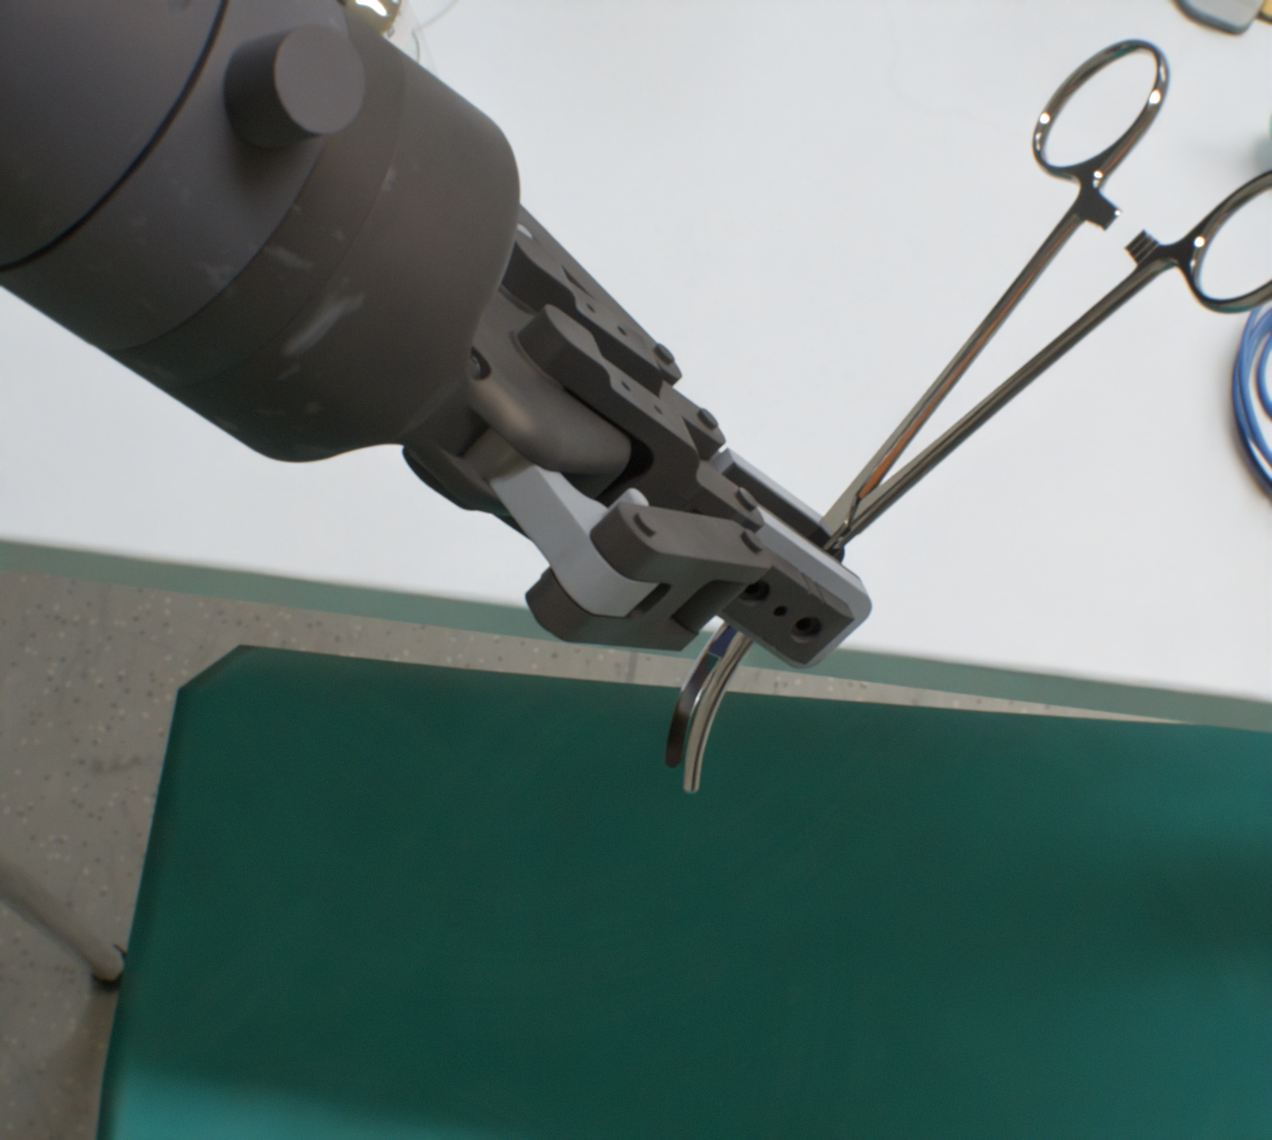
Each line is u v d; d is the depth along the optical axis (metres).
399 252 0.582
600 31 0.964
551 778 1.168
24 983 1.633
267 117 0.551
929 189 0.934
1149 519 0.889
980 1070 1.118
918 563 0.890
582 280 0.687
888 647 0.882
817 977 1.135
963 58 0.950
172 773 1.174
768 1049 1.127
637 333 0.669
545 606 0.601
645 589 0.608
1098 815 1.145
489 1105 1.128
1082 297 0.917
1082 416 0.903
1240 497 0.890
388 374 0.591
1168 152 0.933
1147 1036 1.115
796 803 1.157
